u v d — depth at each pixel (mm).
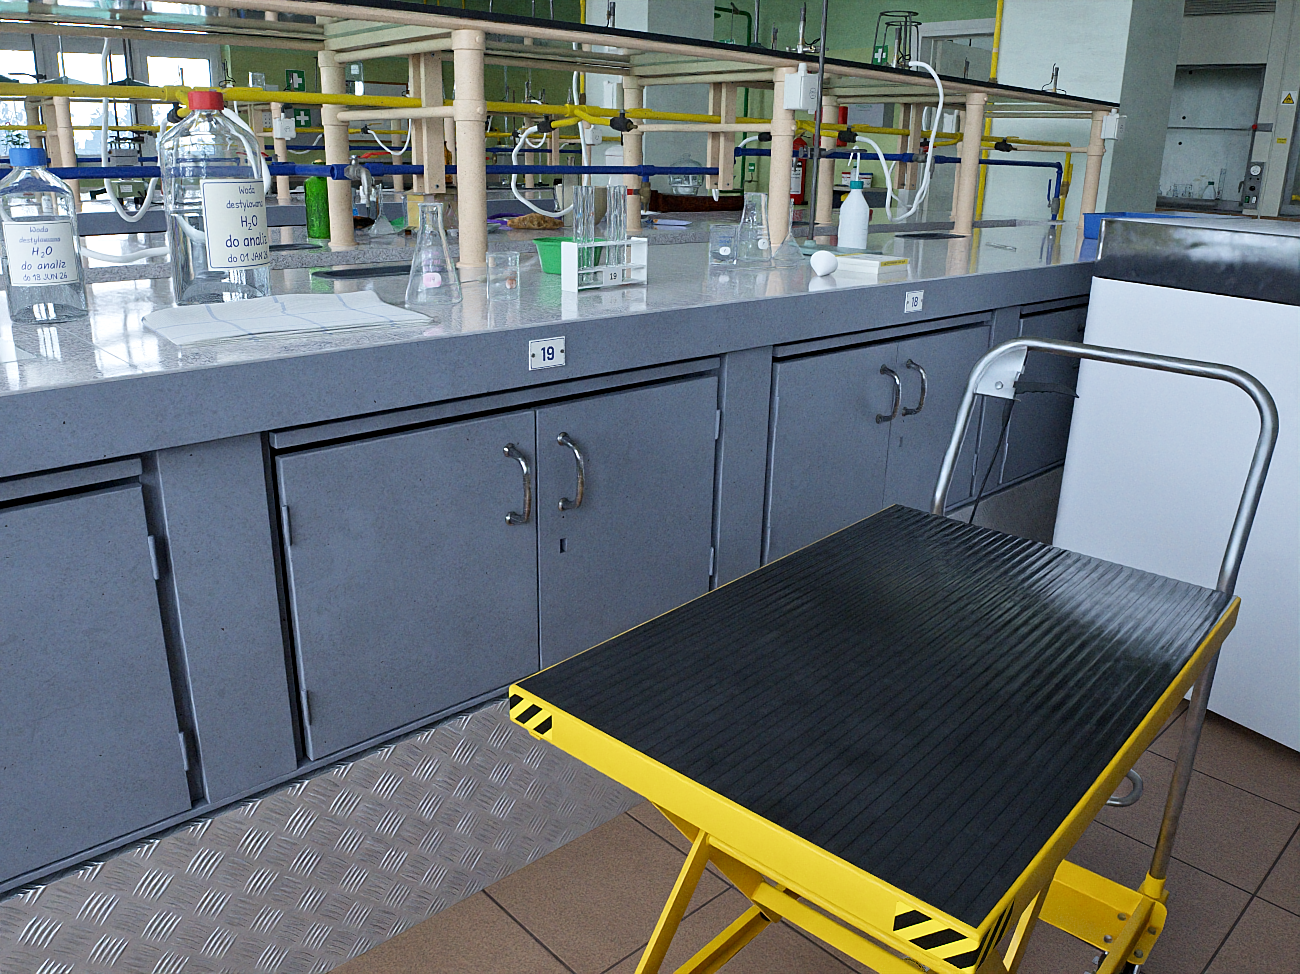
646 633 1007
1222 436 1931
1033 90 3294
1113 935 1318
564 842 1646
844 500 1973
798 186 8597
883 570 1174
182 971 1208
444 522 1323
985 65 8284
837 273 1986
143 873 1143
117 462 1017
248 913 1256
